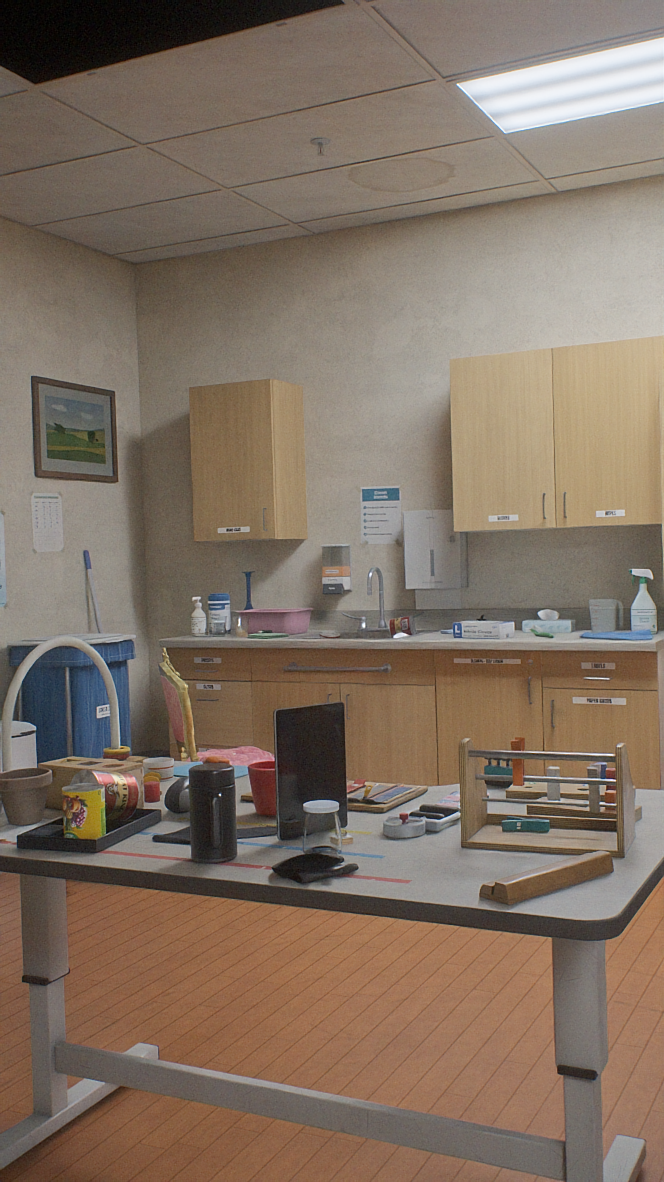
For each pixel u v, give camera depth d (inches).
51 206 203.26
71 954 148.72
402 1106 105.18
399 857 77.89
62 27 135.68
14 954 149.46
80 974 141.40
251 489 219.13
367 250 220.78
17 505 211.19
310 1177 93.74
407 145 178.29
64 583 222.61
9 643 204.61
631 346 187.08
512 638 190.95
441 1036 120.04
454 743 191.90
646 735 178.05
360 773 199.72
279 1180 93.44
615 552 202.51
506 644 185.61
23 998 134.23
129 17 133.65
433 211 213.00
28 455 214.03
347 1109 88.42
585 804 81.12
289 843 82.61
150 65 147.02
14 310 211.28
